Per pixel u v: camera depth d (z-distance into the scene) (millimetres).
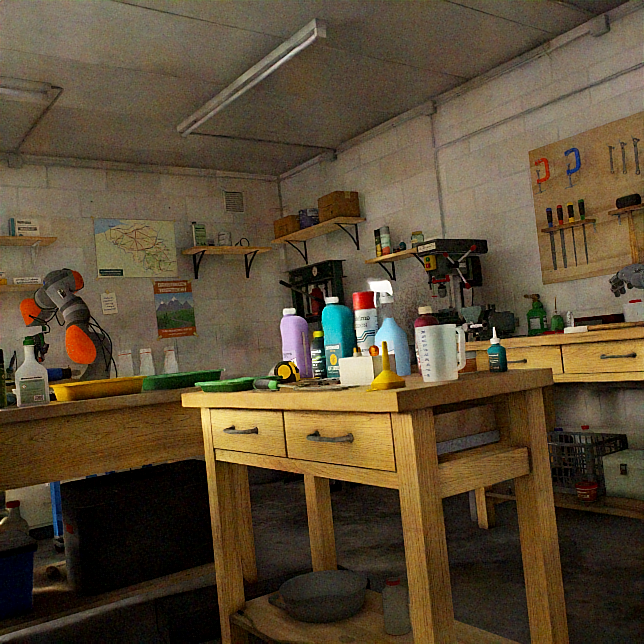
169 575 2474
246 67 3559
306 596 2098
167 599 2417
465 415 1530
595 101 3398
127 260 4937
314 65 3617
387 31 3305
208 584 2883
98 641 2389
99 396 2378
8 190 4515
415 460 1339
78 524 2334
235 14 2999
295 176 5535
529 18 3314
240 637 2050
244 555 2589
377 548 3158
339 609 1898
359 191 4914
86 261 4770
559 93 3560
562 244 3494
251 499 4512
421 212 4423
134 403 2374
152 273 5037
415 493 1344
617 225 3300
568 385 3617
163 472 2539
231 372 5348
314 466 1632
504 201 3883
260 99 4022
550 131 3616
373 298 1951
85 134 4325
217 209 5398
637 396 3311
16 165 4518
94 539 2338
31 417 2178
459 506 3789
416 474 1338
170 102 3934
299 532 3571
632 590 2379
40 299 3872
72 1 2766
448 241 3722
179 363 5104
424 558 1334
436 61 3720
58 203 4694
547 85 3616
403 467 1368
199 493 2573
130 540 2409
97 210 4845
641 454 2968
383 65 3704
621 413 3385
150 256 5039
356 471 1502
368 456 1455
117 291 4879
